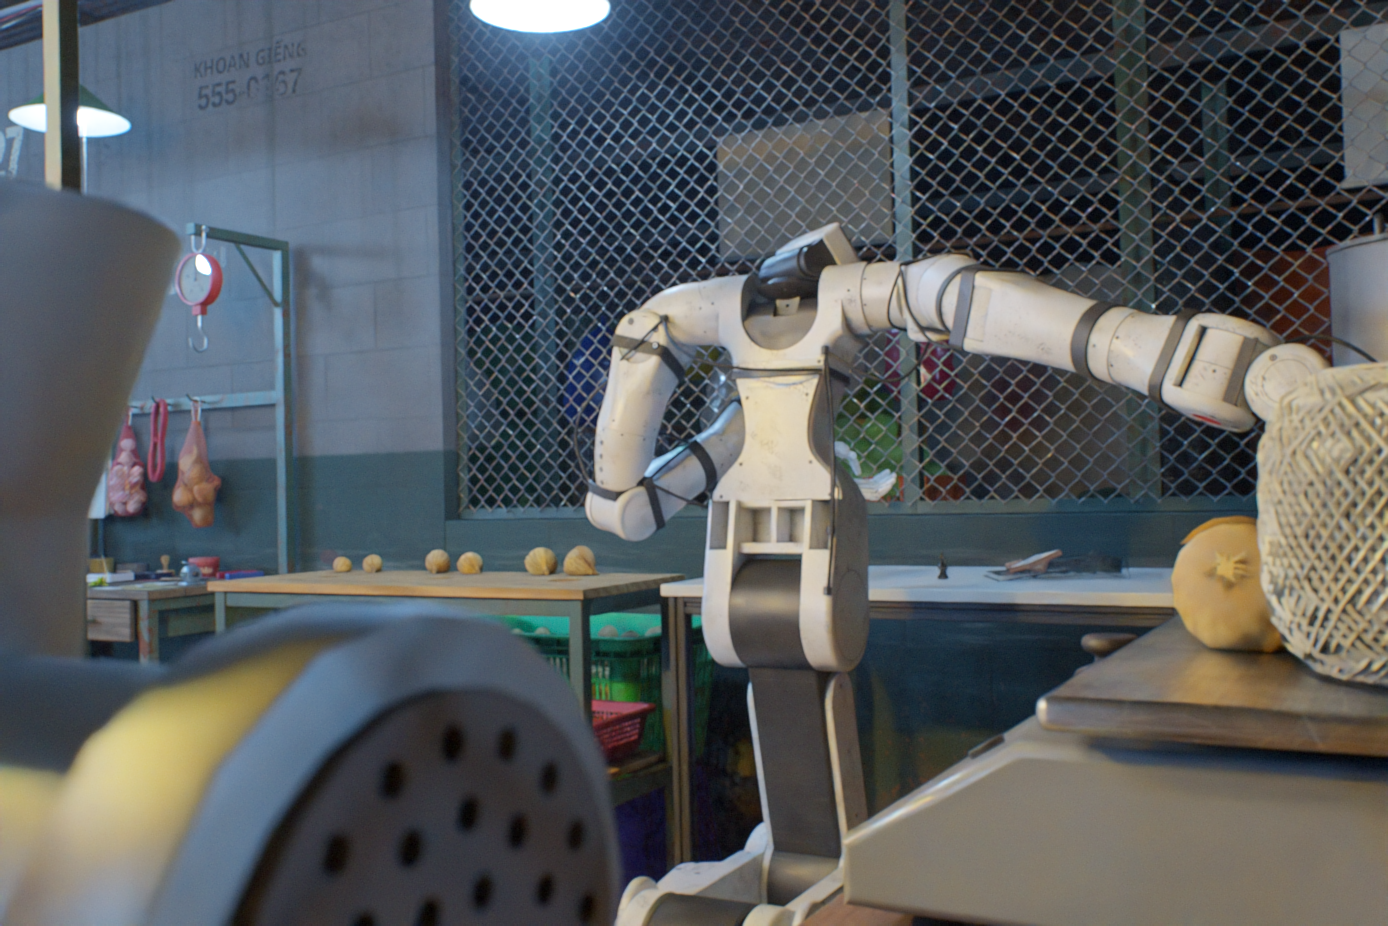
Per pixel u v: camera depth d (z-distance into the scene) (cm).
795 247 196.4
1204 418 131.4
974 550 297.6
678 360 203.0
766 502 186.3
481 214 1153.3
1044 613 210.9
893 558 307.0
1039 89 817.2
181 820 11.8
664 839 295.5
